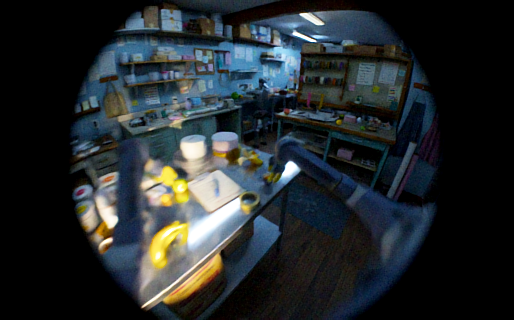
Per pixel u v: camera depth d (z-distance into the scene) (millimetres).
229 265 1107
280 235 1342
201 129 2482
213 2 2099
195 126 2381
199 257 554
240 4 2226
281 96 3787
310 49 2159
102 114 1924
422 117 1651
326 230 1681
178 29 2063
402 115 1818
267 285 1224
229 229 664
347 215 1853
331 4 1724
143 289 436
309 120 2084
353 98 2183
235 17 2635
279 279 1265
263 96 3016
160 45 2202
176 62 2475
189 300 706
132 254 323
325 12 2381
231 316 1021
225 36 2729
